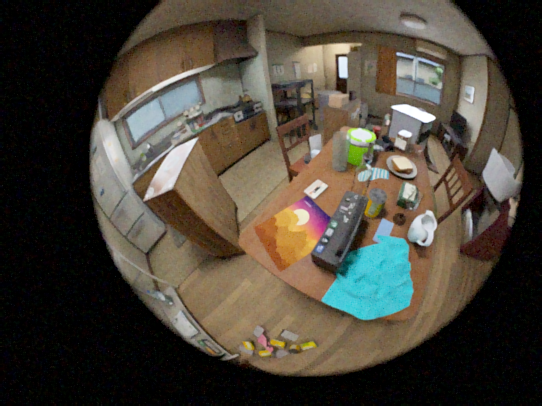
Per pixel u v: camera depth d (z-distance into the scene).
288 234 0.460
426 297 0.336
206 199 0.717
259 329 0.358
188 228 0.546
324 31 2.377
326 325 0.422
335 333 0.344
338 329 0.374
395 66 2.185
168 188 0.396
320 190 0.616
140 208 0.597
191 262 0.748
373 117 3.330
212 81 1.613
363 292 0.239
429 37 1.013
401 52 1.923
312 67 3.799
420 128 0.933
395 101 2.737
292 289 0.704
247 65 1.803
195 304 0.374
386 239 0.386
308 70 3.682
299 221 0.504
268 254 0.395
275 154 2.181
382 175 0.658
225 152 1.779
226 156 1.811
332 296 0.261
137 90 0.448
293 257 0.386
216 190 0.950
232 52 1.258
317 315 0.507
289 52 2.768
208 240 0.670
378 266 0.306
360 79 2.942
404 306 0.153
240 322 0.385
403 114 1.067
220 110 1.945
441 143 2.117
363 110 2.989
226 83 1.850
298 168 1.188
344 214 0.369
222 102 1.933
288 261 0.374
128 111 0.497
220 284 0.655
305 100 2.338
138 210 0.564
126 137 0.566
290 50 2.763
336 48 3.666
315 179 0.689
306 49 3.233
